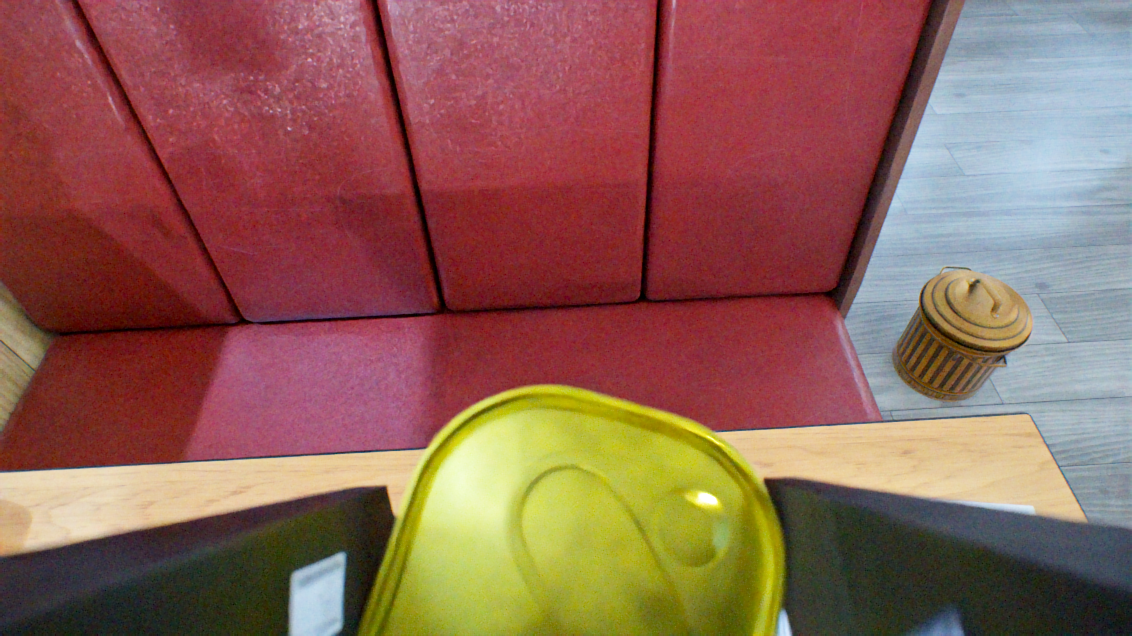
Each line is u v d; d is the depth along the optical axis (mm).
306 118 723
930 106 2064
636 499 99
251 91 698
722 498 100
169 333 946
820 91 733
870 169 808
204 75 684
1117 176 1840
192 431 845
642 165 789
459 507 100
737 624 97
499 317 955
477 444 102
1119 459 1301
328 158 758
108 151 737
